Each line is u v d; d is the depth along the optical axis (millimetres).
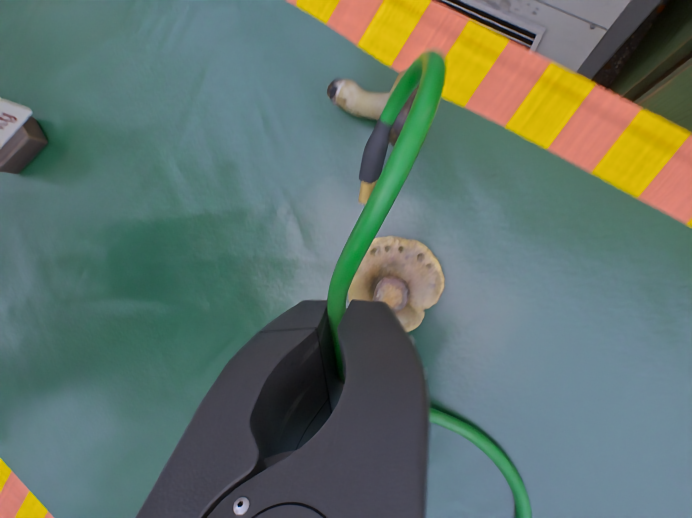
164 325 267
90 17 271
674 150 180
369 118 219
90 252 282
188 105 252
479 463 212
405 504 77
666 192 182
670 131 180
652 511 189
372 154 186
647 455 189
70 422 297
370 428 92
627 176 186
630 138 185
